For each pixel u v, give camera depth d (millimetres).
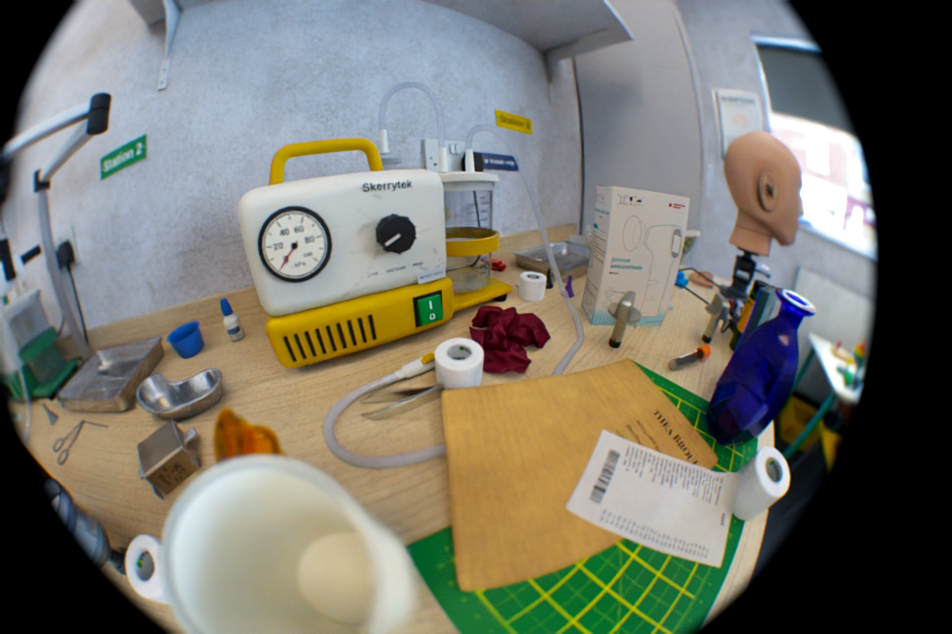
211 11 127
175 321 257
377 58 336
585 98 602
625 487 73
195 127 221
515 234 589
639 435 103
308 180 175
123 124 117
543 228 662
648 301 223
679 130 356
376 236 206
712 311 154
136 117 133
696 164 345
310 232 173
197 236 279
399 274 230
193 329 240
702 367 134
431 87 406
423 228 229
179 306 259
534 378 196
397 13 310
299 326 192
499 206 578
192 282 289
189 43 138
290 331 188
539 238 643
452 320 311
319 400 182
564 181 691
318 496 56
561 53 459
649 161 485
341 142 229
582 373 179
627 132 518
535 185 625
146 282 229
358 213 195
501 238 566
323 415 166
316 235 176
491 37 420
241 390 178
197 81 188
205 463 89
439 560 62
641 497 61
